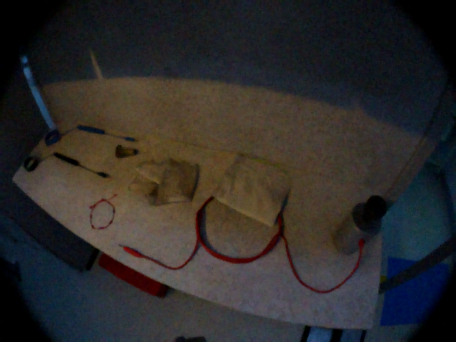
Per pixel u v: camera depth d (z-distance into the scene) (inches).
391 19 7.28
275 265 14.22
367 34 8.91
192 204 17.43
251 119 17.15
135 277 39.93
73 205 17.33
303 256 14.49
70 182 19.07
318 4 8.78
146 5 11.41
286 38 11.30
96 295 42.00
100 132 23.08
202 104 17.51
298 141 17.20
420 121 11.12
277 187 17.58
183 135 21.07
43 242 30.54
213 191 17.16
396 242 48.14
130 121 21.94
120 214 16.86
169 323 39.55
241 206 16.53
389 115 12.20
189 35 12.94
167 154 20.89
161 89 17.47
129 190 18.21
